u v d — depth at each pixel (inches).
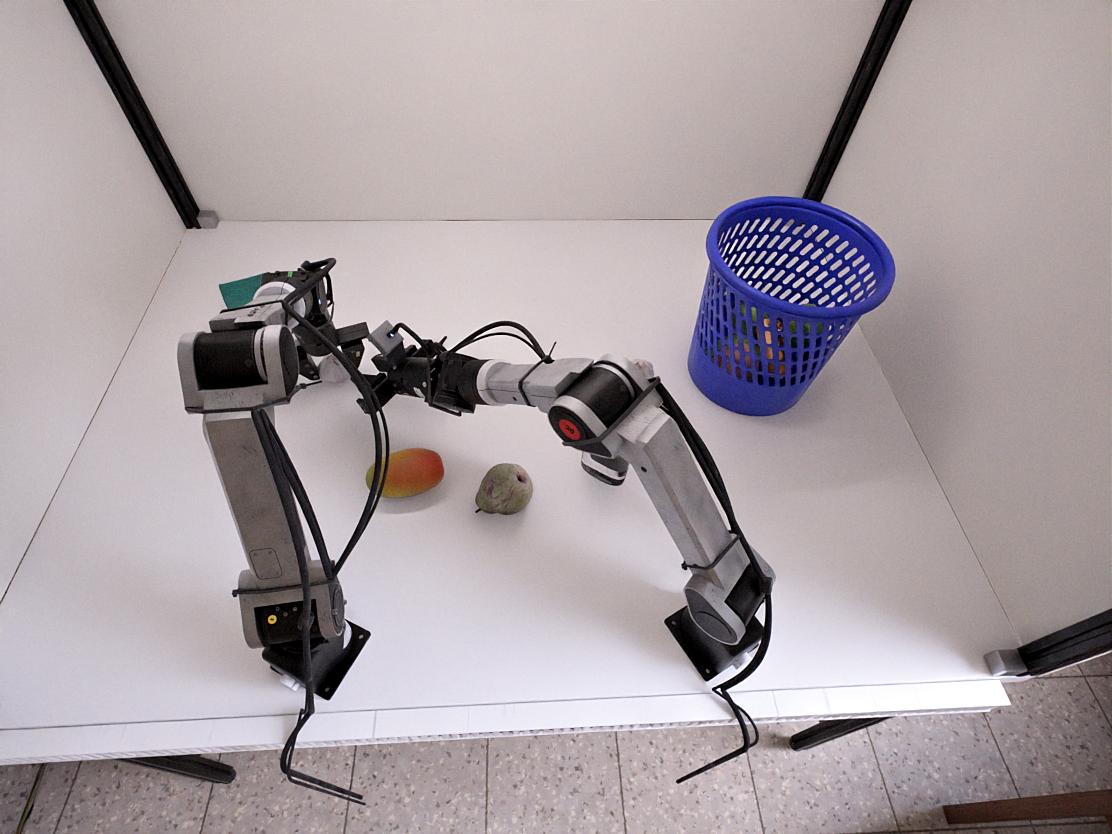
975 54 33.32
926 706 29.31
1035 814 43.76
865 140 43.70
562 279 46.91
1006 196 31.44
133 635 29.92
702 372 39.28
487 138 45.32
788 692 29.47
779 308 30.92
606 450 22.81
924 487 36.64
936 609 32.10
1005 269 31.60
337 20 38.51
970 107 33.75
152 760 40.32
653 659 30.06
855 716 30.21
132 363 40.36
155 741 27.31
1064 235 28.21
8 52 31.98
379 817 50.46
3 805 50.13
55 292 34.81
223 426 21.29
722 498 25.18
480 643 30.24
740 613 25.73
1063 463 28.52
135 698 28.23
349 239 48.94
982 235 33.08
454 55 40.54
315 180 47.35
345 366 24.90
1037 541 30.04
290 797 51.09
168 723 27.76
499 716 28.39
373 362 37.31
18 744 27.07
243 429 21.42
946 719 56.50
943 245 36.07
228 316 23.36
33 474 32.92
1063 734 56.10
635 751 54.02
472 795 51.61
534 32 39.66
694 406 39.79
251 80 41.15
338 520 34.01
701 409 39.66
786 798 52.27
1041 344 29.55
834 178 47.96
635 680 29.44
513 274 47.06
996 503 32.53
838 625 31.40
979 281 33.36
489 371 28.14
